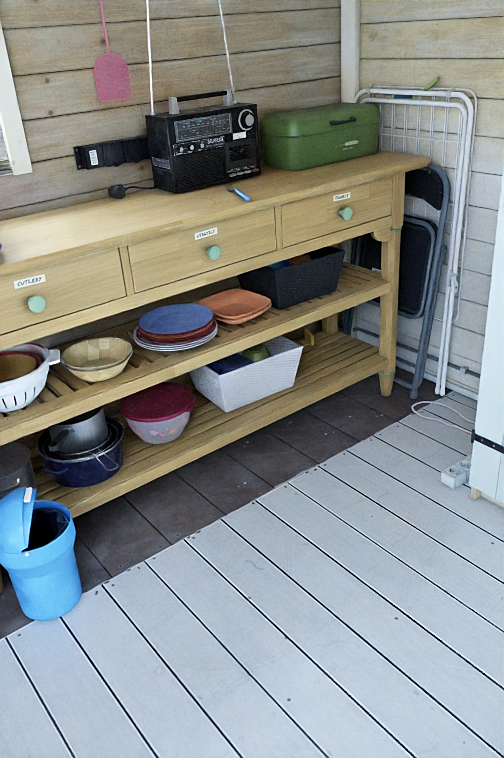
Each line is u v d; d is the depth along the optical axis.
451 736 1.408
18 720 1.505
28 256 1.560
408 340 2.785
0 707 1.537
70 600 1.766
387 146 2.528
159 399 2.126
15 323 1.597
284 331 2.168
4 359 1.840
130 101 2.080
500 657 1.570
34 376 1.709
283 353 2.287
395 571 1.831
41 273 1.595
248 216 1.918
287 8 2.314
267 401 2.332
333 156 2.290
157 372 1.908
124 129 2.099
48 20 1.856
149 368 1.922
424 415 2.521
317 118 2.199
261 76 2.342
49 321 1.649
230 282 2.569
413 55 2.306
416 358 2.784
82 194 2.089
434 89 2.277
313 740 1.420
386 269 2.404
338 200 2.117
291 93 2.446
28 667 1.629
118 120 2.077
